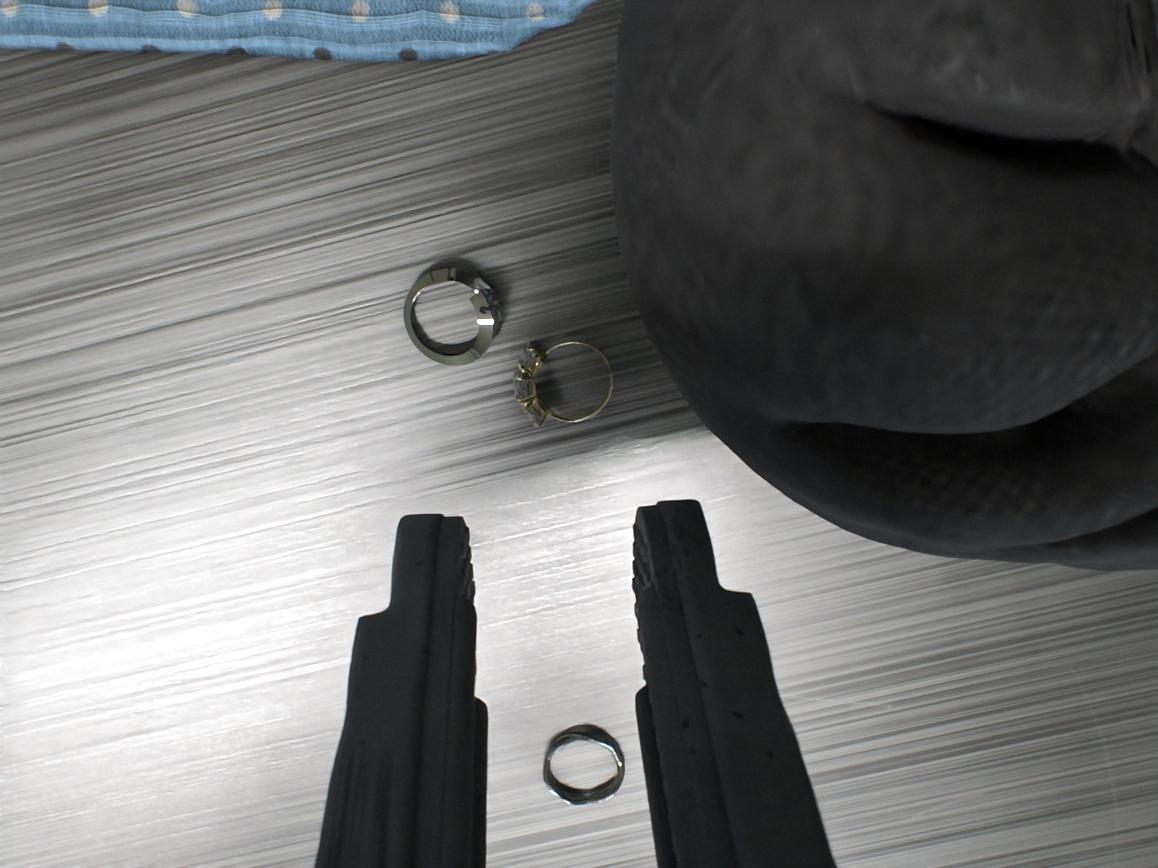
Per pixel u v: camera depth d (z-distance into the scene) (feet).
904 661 0.782
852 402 0.403
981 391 0.375
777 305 0.394
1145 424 0.384
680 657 0.424
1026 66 0.343
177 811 0.820
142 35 0.632
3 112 0.658
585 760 0.807
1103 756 0.808
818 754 0.806
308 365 0.710
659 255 0.438
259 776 0.810
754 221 0.388
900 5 0.346
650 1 0.413
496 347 0.706
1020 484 0.406
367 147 0.666
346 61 0.650
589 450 0.729
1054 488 0.400
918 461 0.423
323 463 0.731
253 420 0.721
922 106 0.372
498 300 0.696
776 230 0.383
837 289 0.377
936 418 0.392
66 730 0.797
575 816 0.823
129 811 0.820
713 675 0.412
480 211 0.678
